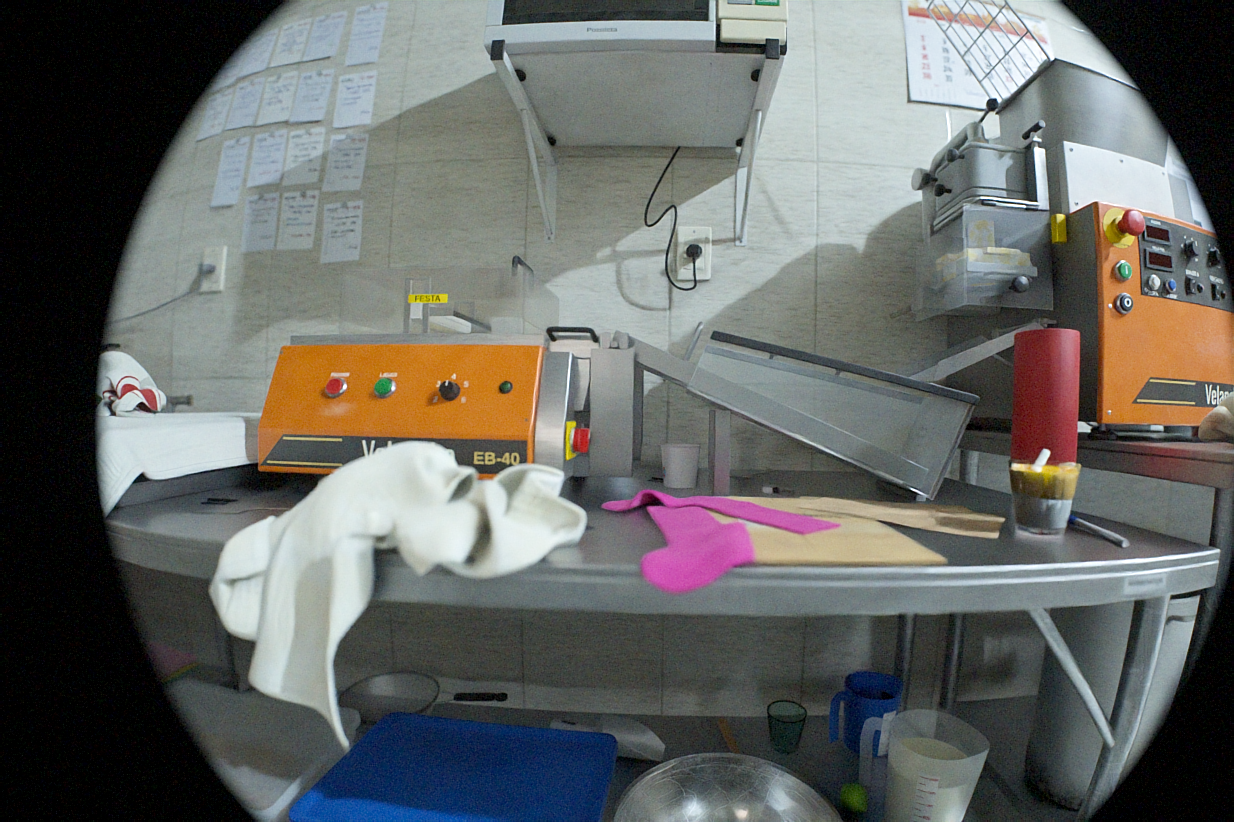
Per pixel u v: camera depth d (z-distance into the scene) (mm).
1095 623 700
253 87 1094
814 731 1021
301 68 1093
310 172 1099
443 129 1097
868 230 1097
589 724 1039
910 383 716
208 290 1106
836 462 1115
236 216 1107
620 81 834
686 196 1098
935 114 1086
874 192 1094
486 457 638
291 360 674
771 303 1105
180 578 1140
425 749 731
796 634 1129
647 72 808
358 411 648
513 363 670
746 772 782
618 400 711
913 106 1086
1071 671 453
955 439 724
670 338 1109
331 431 639
